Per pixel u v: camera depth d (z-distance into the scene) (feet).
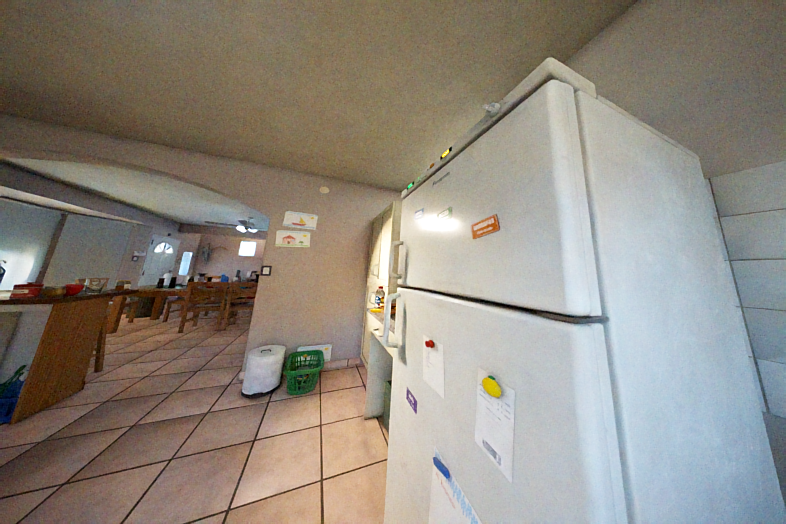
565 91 1.034
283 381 5.392
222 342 8.014
